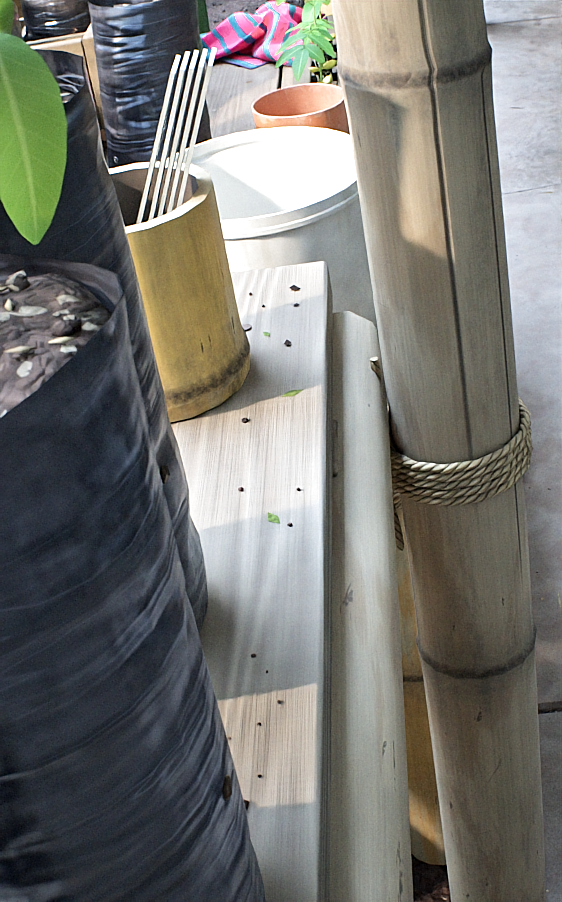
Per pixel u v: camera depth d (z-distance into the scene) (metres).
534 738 0.742
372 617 0.489
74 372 0.226
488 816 0.756
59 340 0.241
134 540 0.251
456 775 0.746
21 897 0.269
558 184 2.172
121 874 0.275
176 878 0.286
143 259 0.519
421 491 0.632
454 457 0.620
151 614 0.260
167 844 0.281
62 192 0.344
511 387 0.617
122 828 0.270
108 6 1.082
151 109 1.046
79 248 0.353
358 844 0.399
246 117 1.308
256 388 0.573
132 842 0.273
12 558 0.229
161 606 0.264
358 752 0.431
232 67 1.446
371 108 0.535
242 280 0.657
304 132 0.926
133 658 0.257
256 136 0.936
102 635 0.248
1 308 0.257
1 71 0.218
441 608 0.676
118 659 0.253
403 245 0.565
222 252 0.549
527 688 0.716
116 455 0.241
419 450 0.625
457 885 0.811
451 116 0.531
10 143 0.222
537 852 0.794
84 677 0.249
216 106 1.348
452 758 0.739
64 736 0.251
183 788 0.281
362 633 0.479
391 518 0.556
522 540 0.665
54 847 0.264
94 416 0.233
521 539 0.664
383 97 0.528
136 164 0.570
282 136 0.934
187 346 0.544
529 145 2.319
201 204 0.526
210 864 0.296
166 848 0.281
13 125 0.221
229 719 0.415
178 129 0.513
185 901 0.291
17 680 0.241
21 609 0.234
